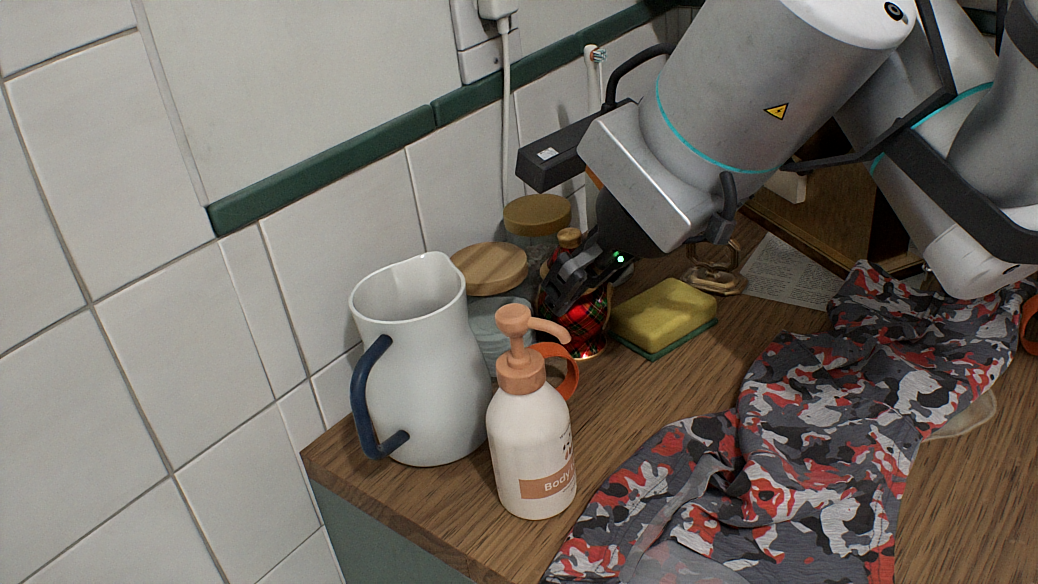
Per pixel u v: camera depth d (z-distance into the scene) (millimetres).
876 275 753
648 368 703
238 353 588
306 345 638
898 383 620
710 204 482
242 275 573
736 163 460
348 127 625
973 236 402
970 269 410
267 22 545
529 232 719
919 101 424
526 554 545
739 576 510
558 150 574
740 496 534
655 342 699
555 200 750
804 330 727
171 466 567
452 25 687
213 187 545
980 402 619
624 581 512
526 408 525
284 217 589
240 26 530
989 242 395
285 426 644
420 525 578
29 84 423
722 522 538
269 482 645
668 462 589
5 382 454
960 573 487
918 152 421
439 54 684
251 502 635
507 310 507
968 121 402
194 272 542
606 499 569
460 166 731
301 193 591
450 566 580
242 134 552
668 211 477
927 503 542
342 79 608
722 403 654
